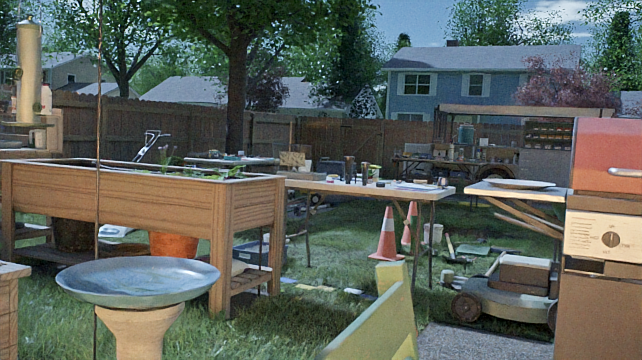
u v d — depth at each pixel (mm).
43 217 5943
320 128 15185
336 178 4074
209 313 3057
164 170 3822
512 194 2022
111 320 1436
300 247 5299
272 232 3742
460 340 3067
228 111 11287
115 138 9380
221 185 3099
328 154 15131
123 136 9541
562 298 1910
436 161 8758
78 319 2969
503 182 2302
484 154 10674
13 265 2357
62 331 2601
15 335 2340
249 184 3347
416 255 3639
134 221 3391
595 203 1860
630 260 1805
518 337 3164
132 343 1487
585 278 1877
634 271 1818
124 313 1426
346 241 5578
